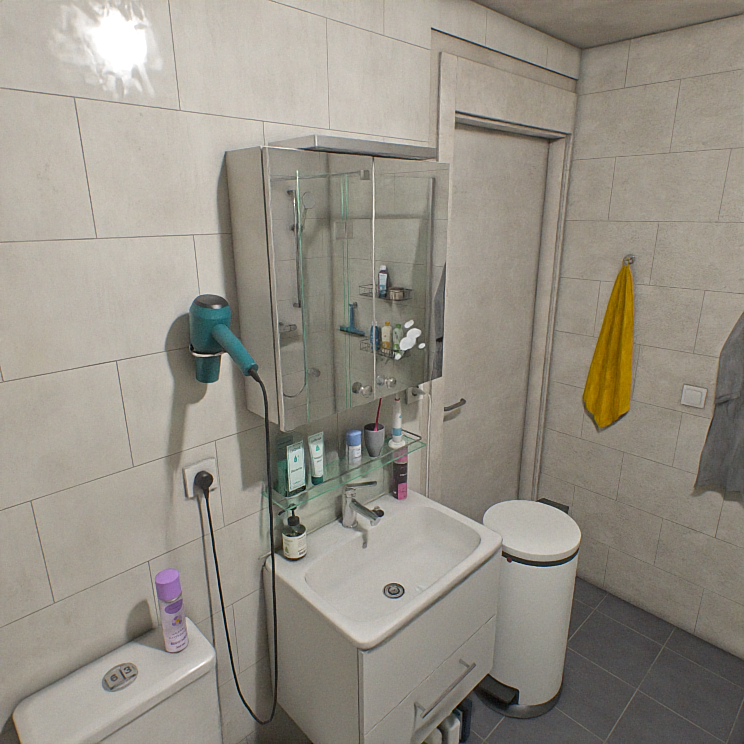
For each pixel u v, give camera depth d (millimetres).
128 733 1088
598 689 2023
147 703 1098
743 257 1862
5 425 974
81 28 926
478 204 1993
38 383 997
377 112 1435
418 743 1478
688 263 1990
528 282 2376
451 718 1731
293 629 1429
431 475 1990
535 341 2498
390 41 1414
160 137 1057
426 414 1905
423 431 1914
